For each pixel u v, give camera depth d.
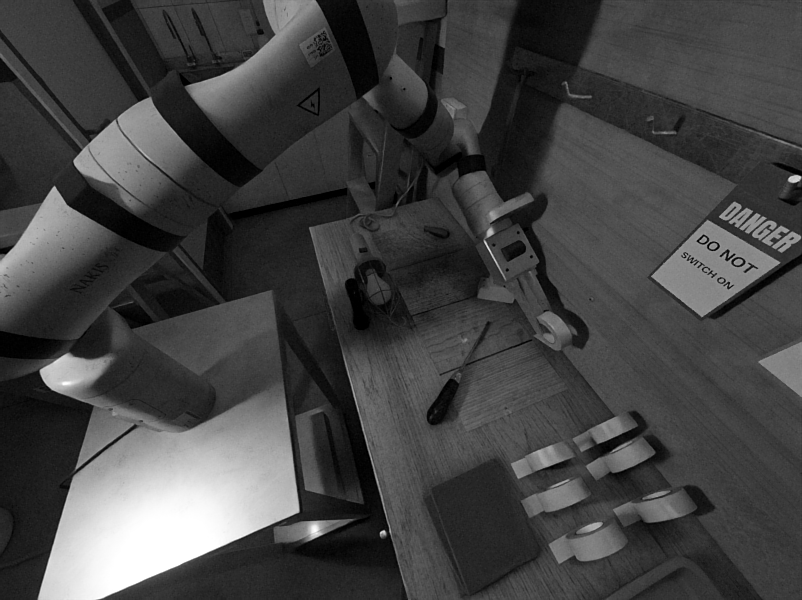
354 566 1.030
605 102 0.346
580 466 0.451
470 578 0.362
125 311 1.420
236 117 0.225
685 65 0.272
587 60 0.355
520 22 0.430
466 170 0.491
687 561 0.358
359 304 0.562
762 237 0.240
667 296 0.348
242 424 0.475
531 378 0.542
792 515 0.294
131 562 0.370
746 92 0.241
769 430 0.292
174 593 0.997
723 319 0.302
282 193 2.273
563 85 0.335
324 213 2.382
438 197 0.931
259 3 1.871
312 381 1.471
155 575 0.363
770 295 0.263
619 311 0.416
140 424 0.435
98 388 0.328
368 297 0.645
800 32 0.207
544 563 0.382
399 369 0.561
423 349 0.587
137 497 0.415
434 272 0.720
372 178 2.449
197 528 0.391
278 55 0.214
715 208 0.264
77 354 0.325
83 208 0.213
